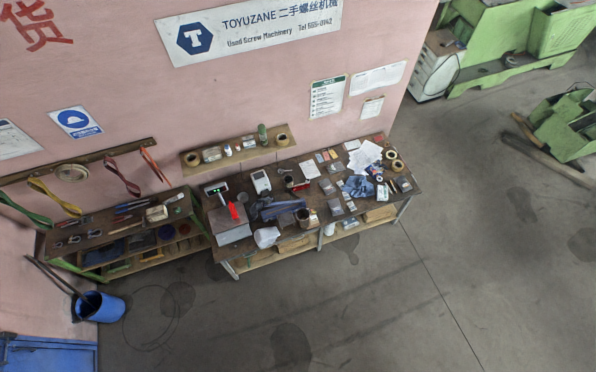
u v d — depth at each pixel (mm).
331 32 2013
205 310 3137
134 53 1688
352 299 3176
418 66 4259
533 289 3207
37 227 2623
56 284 2690
